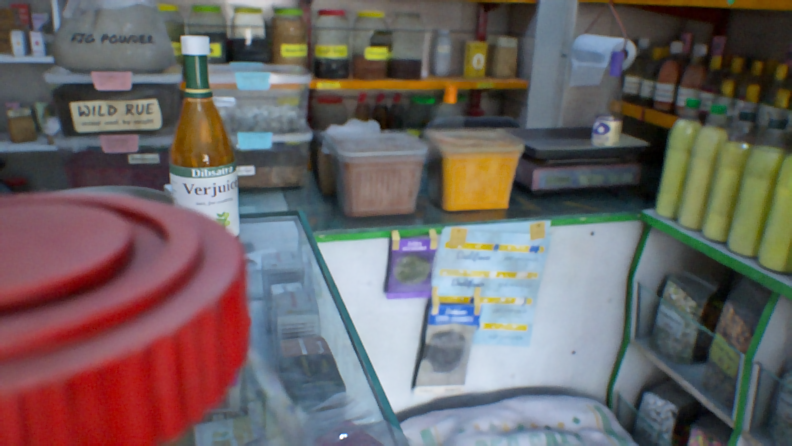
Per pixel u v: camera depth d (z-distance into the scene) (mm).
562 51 2025
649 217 1623
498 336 1650
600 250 1676
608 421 1623
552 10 2936
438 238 1526
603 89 2061
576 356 1781
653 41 2053
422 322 1596
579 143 1858
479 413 1579
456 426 1553
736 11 1846
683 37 1916
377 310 1547
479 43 2970
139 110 1539
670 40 2069
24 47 2420
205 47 788
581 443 1517
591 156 1694
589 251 1667
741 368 1377
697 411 1962
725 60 1758
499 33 3218
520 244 1582
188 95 801
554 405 1647
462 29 3156
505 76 3084
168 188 1233
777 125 1285
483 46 2991
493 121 2090
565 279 1676
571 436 1545
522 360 1730
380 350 1589
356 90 3111
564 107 2042
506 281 1608
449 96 1805
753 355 1334
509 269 1599
